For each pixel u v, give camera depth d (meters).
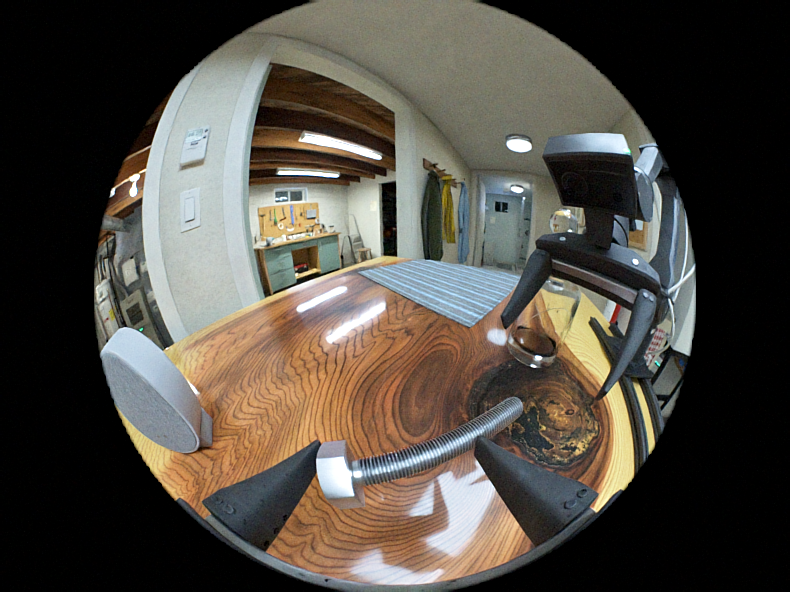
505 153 1.429
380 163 2.501
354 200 4.021
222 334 0.260
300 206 3.107
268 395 0.162
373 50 0.248
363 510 0.061
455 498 0.068
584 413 0.091
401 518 0.055
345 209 4.162
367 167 2.793
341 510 0.058
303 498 0.060
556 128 0.532
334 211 3.903
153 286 0.132
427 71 0.423
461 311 0.355
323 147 1.606
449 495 0.072
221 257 0.330
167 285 0.178
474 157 1.817
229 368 0.184
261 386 0.172
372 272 0.625
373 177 3.406
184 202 0.174
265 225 2.597
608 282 0.059
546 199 1.798
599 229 0.057
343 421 0.149
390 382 0.202
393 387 0.195
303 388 0.184
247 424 0.114
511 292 0.449
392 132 1.466
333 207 3.842
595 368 0.141
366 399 0.178
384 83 0.528
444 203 1.512
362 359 0.241
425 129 1.017
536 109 0.455
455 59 0.276
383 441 0.130
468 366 0.219
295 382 0.190
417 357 0.244
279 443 0.108
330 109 0.823
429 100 0.743
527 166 1.586
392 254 5.589
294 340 0.273
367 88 0.535
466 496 0.067
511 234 4.248
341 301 0.419
